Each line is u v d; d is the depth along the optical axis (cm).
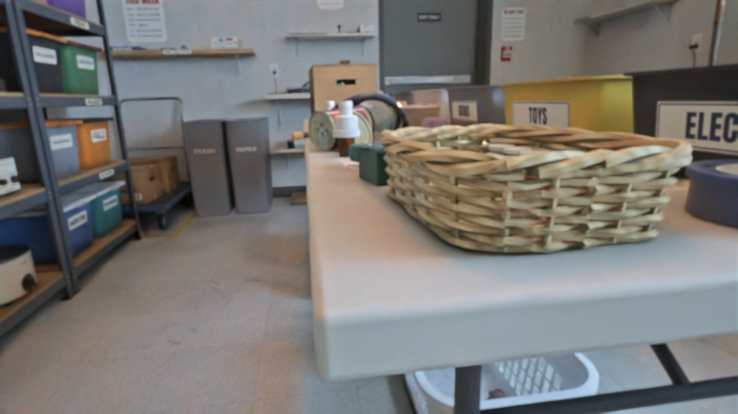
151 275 212.9
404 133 48.7
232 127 306.9
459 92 118.7
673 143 29.8
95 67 235.2
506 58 374.2
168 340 153.7
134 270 220.1
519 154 43.7
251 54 334.6
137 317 171.1
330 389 125.1
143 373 135.3
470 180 27.3
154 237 273.7
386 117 94.9
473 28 386.1
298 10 343.5
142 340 154.3
